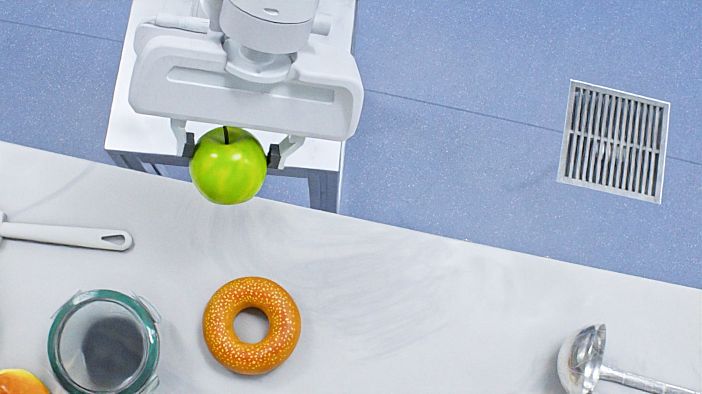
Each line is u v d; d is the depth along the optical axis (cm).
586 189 190.8
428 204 189.2
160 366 90.9
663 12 203.2
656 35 201.5
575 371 84.4
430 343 92.1
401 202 189.2
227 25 68.6
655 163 195.0
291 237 94.9
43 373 90.3
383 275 94.0
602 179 191.6
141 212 95.3
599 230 188.3
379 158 191.7
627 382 90.7
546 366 91.6
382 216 188.3
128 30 114.1
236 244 94.6
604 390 91.0
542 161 192.3
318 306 93.0
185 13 114.9
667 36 201.5
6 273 93.1
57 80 195.4
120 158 113.1
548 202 189.8
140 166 115.8
